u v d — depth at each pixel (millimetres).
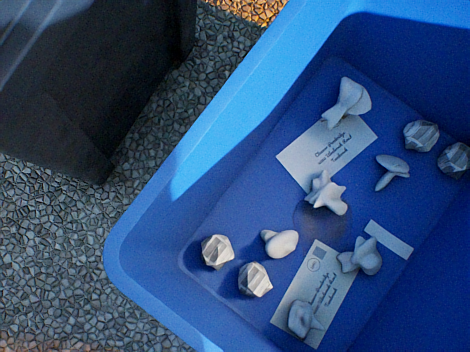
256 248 764
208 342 411
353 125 786
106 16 486
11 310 760
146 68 692
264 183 776
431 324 573
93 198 780
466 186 758
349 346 743
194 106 798
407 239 766
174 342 754
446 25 596
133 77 664
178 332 412
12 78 347
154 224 488
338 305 753
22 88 365
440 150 783
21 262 768
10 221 776
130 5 523
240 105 481
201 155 473
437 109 746
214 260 718
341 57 794
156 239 545
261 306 754
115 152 789
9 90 351
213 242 721
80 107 557
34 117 438
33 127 447
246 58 440
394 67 729
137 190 782
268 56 452
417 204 773
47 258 769
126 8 518
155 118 795
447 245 678
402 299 690
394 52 700
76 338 755
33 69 364
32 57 354
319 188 748
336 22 662
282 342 748
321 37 635
